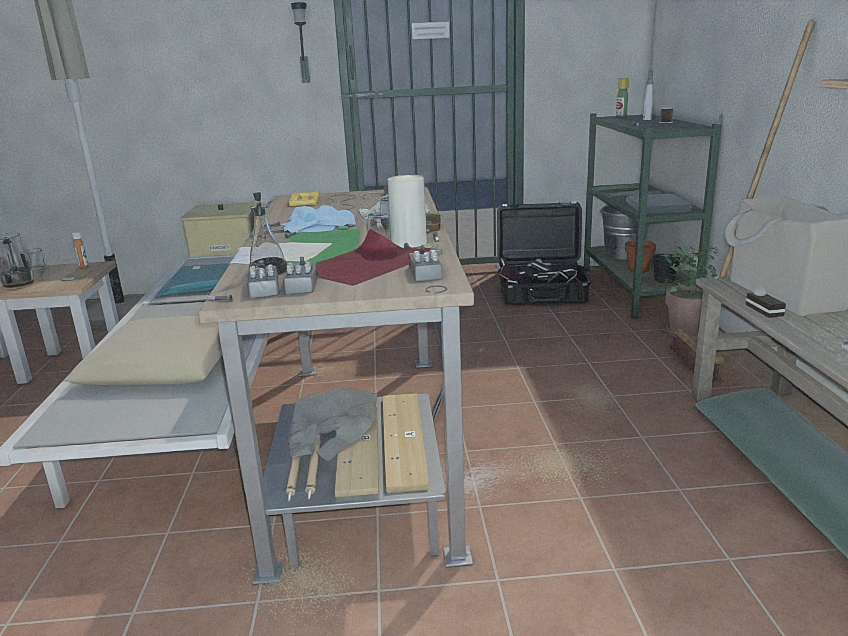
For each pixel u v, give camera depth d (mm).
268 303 1475
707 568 1714
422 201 1836
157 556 1845
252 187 3790
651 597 1632
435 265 1569
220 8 3459
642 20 3636
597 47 3667
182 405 1978
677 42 3381
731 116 2918
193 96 3598
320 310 1468
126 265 3892
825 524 1765
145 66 3528
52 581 1772
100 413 1954
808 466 1954
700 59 3157
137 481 2183
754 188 2516
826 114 2304
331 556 1815
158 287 3006
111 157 3676
